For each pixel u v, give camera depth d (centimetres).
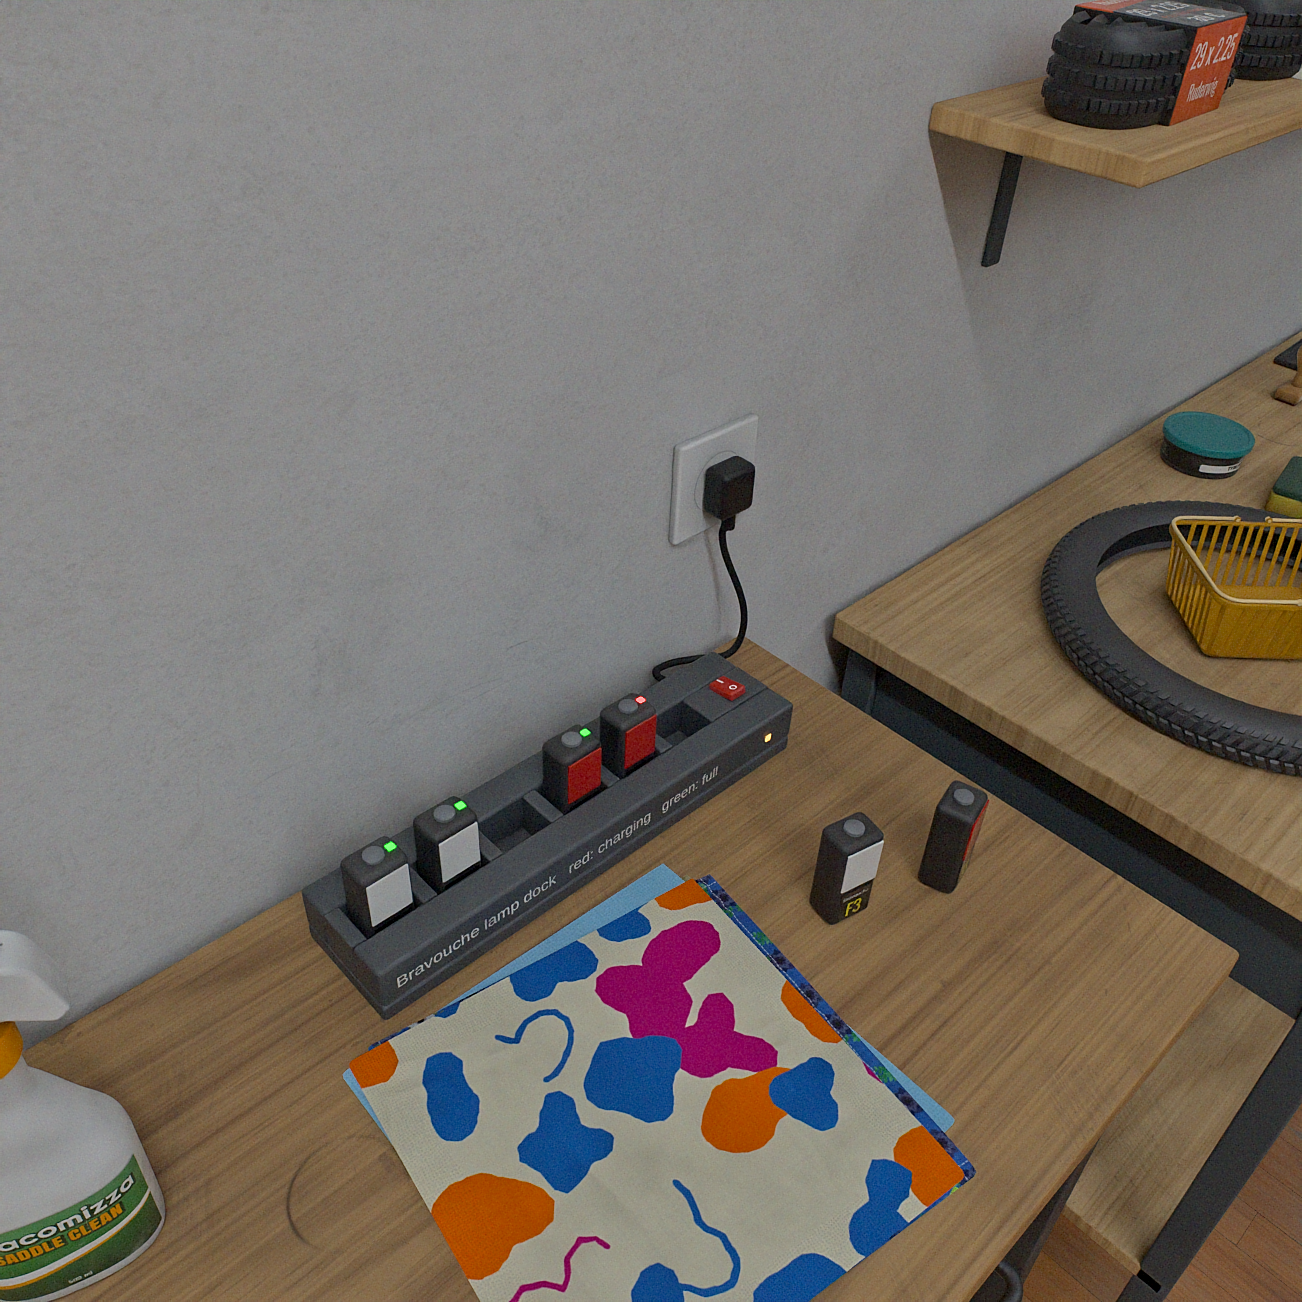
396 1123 63.9
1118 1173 128.6
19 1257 53.2
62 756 61.6
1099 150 79.2
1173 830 93.5
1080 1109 66.8
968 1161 63.9
